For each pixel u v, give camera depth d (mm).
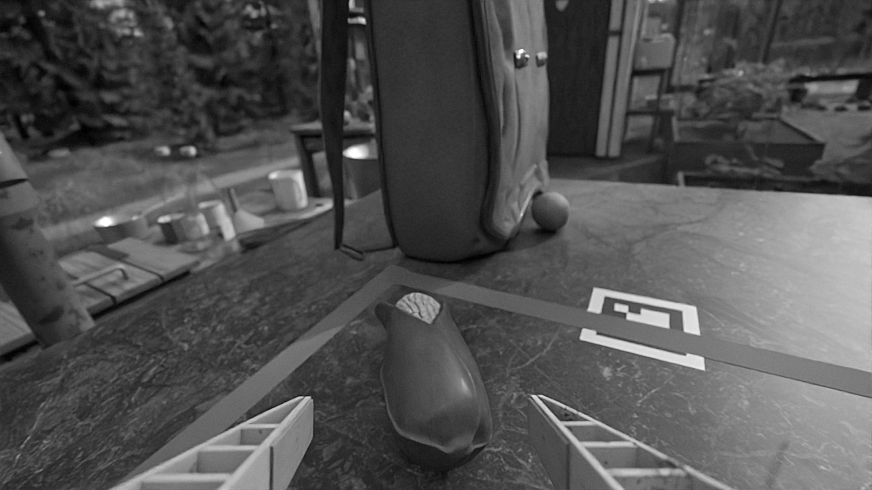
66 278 666
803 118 5178
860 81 6094
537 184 544
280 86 10712
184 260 989
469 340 304
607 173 3515
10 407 278
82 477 221
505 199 405
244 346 321
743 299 323
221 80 10485
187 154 994
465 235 395
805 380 241
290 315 359
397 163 387
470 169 367
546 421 122
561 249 437
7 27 7805
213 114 9066
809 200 509
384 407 249
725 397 234
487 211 381
